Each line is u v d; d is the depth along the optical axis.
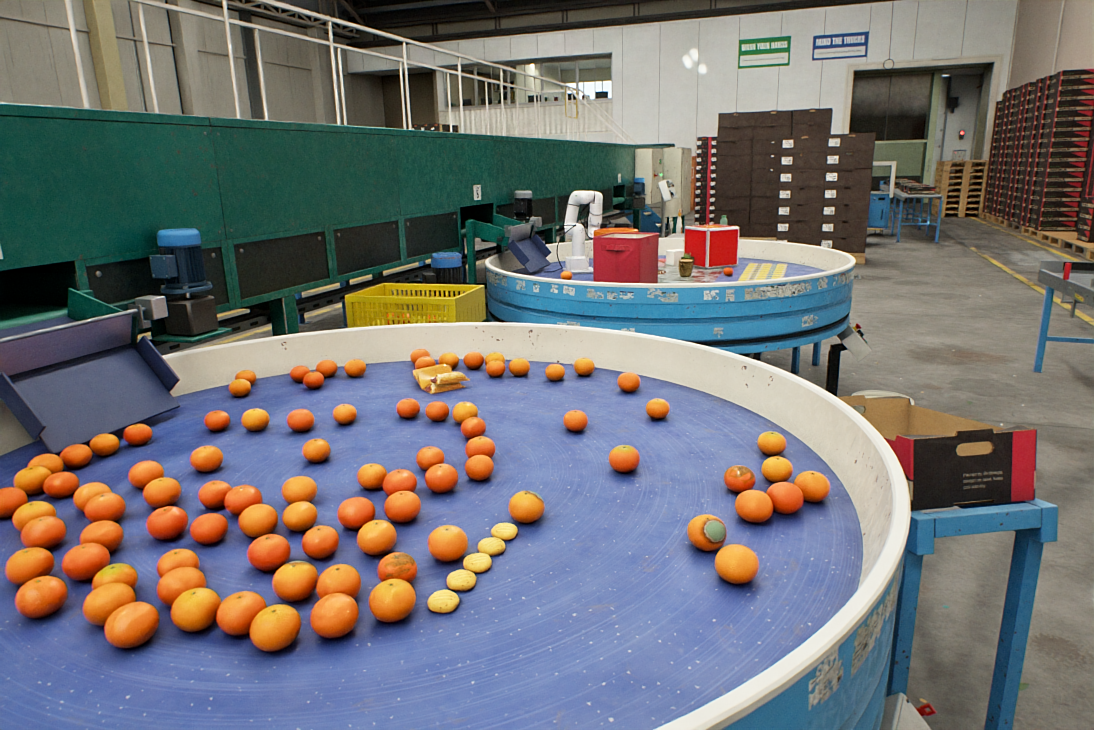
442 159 4.154
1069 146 11.991
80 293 2.077
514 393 2.177
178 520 1.348
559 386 2.234
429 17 24.803
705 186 14.936
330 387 2.283
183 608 1.061
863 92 27.062
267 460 1.720
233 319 2.999
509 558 1.264
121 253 2.275
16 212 1.969
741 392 2.026
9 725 0.908
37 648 1.055
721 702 0.749
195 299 2.380
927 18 19.984
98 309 2.067
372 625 1.089
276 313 3.012
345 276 3.369
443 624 1.087
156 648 1.048
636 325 3.382
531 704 0.921
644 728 0.877
